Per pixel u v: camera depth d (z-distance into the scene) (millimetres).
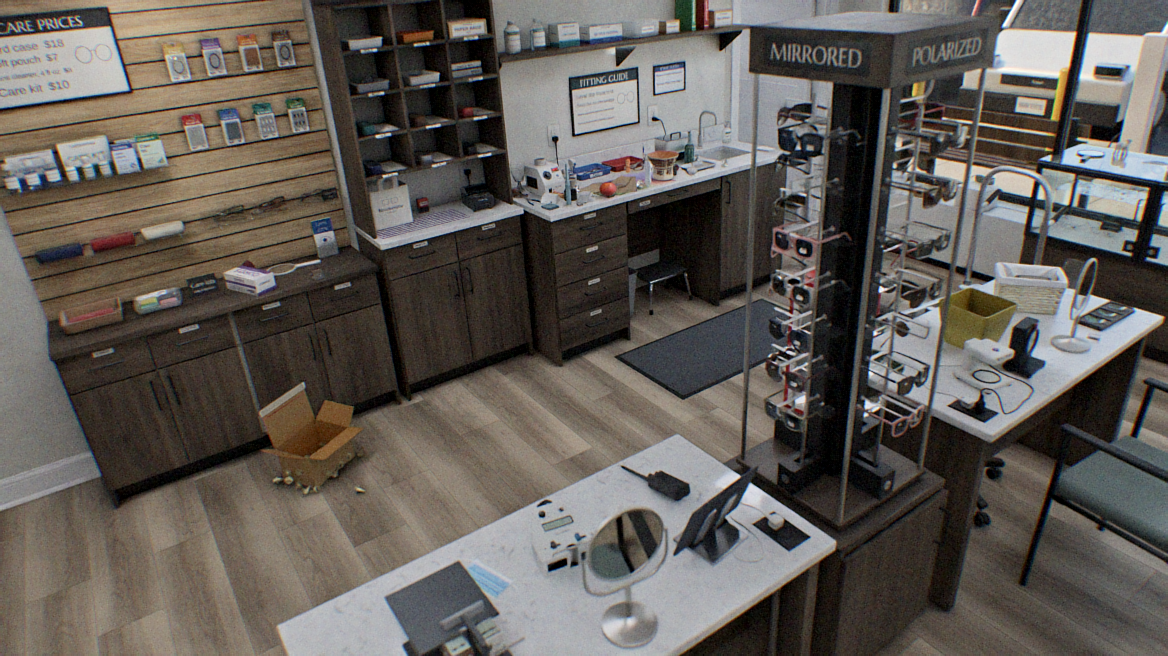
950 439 2340
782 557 1803
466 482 3347
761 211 4752
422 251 3734
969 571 2710
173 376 3243
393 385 3889
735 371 4078
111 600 2808
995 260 4823
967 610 2553
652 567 1798
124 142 3077
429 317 3880
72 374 3011
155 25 3083
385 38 3457
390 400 3999
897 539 2142
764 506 1971
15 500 3362
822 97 5648
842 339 2038
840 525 2041
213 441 3439
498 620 1678
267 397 3520
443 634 1513
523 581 1780
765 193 4718
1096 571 2669
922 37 1544
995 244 4791
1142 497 2341
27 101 2915
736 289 4981
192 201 3385
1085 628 2453
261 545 3045
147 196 3273
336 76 3399
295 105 3469
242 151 3437
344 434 3435
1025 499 3035
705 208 4648
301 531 3110
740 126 6422
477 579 1792
